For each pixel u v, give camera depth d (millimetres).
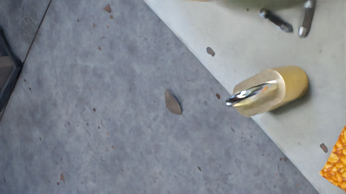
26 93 2185
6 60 2105
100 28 1828
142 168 1779
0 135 2378
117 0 1755
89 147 1951
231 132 1519
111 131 1858
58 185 2118
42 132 2143
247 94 377
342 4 390
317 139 420
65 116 2024
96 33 1845
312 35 411
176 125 1654
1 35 2180
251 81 408
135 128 1776
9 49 2234
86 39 1884
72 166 2037
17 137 2279
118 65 1791
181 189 1675
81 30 1897
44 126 2127
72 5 1914
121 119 1816
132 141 1794
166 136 1688
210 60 481
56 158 2101
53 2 1987
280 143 444
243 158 1502
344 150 390
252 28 447
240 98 379
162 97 1677
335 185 399
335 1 394
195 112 1597
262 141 1453
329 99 409
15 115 2266
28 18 2111
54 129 2083
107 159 1892
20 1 2137
